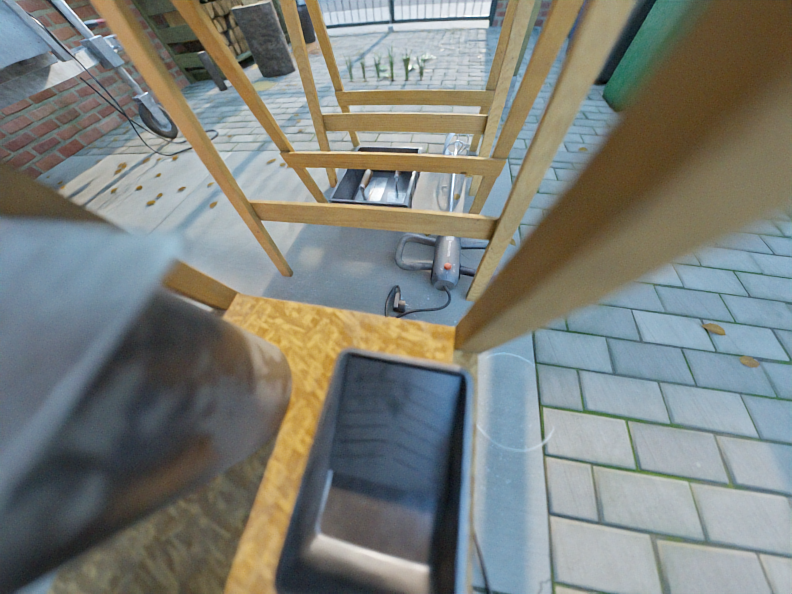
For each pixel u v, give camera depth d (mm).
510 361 496
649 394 441
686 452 387
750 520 330
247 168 1002
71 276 90
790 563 300
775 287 541
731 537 323
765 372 444
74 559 99
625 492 366
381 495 242
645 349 489
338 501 241
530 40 1914
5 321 80
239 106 1468
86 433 87
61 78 745
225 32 1841
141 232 102
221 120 1354
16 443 57
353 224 458
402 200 778
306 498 206
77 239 104
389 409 259
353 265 662
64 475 77
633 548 331
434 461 242
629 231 66
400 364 275
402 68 1633
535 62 301
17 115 1087
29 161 1159
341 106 830
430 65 1636
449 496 221
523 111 372
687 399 430
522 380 475
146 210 900
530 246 121
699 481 366
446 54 1774
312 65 1864
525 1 406
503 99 545
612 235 69
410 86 1414
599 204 72
